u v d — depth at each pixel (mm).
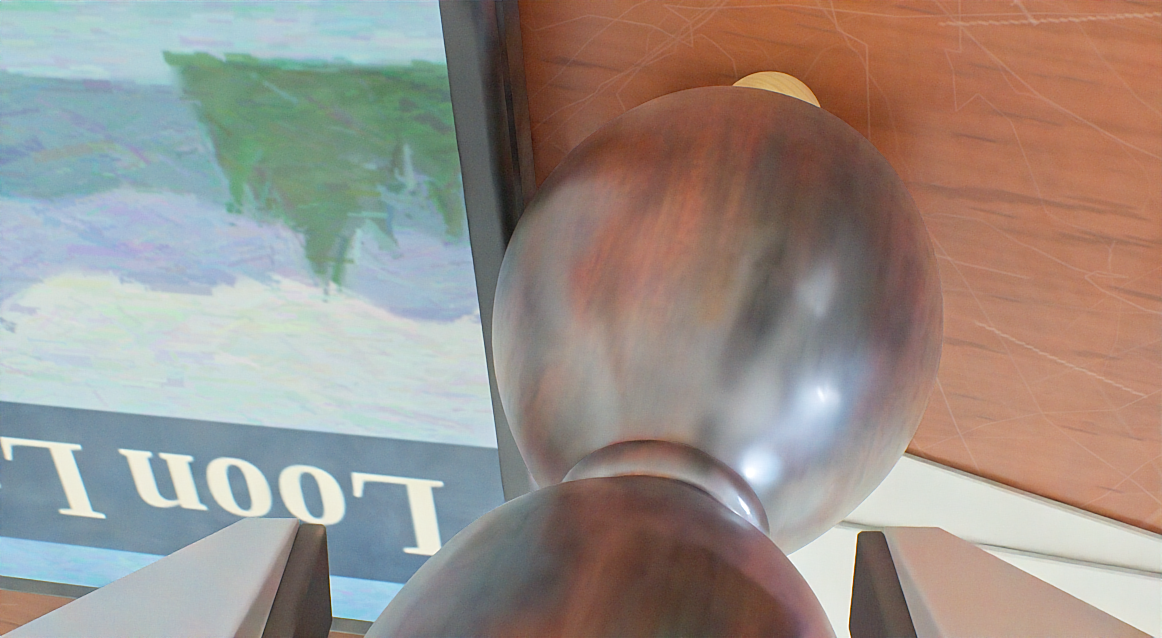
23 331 219
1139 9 172
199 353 214
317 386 213
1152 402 202
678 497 127
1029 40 177
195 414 221
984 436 212
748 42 185
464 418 210
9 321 219
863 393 152
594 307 151
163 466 230
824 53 183
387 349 206
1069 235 190
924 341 160
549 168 202
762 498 147
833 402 149
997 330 201
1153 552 215
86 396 224
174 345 214
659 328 147
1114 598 220
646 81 191
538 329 156
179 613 96
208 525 235
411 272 197
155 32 184
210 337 212
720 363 146
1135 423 205
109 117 193
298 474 224
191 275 206
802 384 147
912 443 216
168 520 237
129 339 215
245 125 189
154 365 217
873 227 156
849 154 162
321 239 197
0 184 204
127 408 224
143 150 195
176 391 220
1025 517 217
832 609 234
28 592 257
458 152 185
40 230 207
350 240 196
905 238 160
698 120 162
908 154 189
